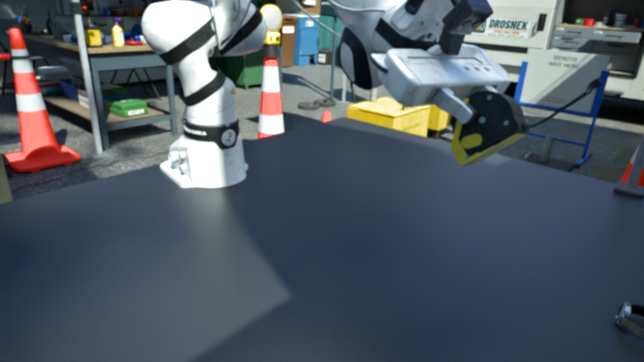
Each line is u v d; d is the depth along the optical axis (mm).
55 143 3089
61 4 5100
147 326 564
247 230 807
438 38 601
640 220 915
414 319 598
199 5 867
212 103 923
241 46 920
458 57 591
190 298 620
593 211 947
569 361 538
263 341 548
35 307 589
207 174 971
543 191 1040
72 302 601
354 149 1278
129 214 846
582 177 1139
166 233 785
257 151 1225
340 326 579
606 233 855
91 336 544
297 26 7882
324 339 556
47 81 4593
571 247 798
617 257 772
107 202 890
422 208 926
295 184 1017
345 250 756
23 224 794
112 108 3622
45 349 521
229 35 890
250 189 980
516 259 752
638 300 659
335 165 1146
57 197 902
